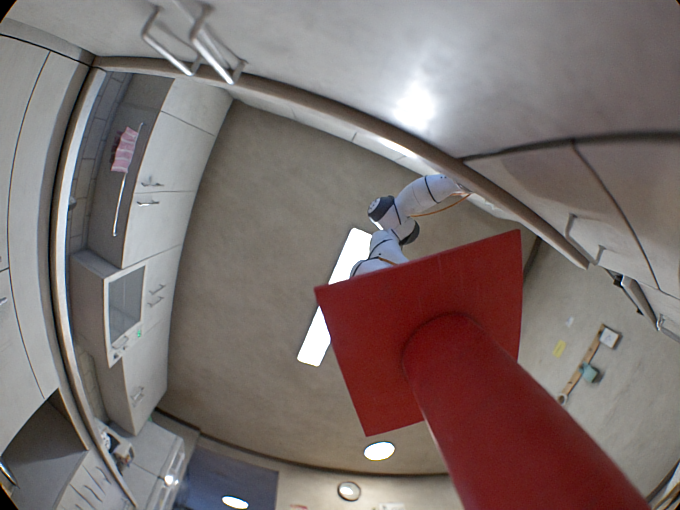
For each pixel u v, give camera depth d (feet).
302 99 1.089
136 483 2.906
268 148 5.586
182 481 6.185
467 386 0.760
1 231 0.500
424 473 9.145
